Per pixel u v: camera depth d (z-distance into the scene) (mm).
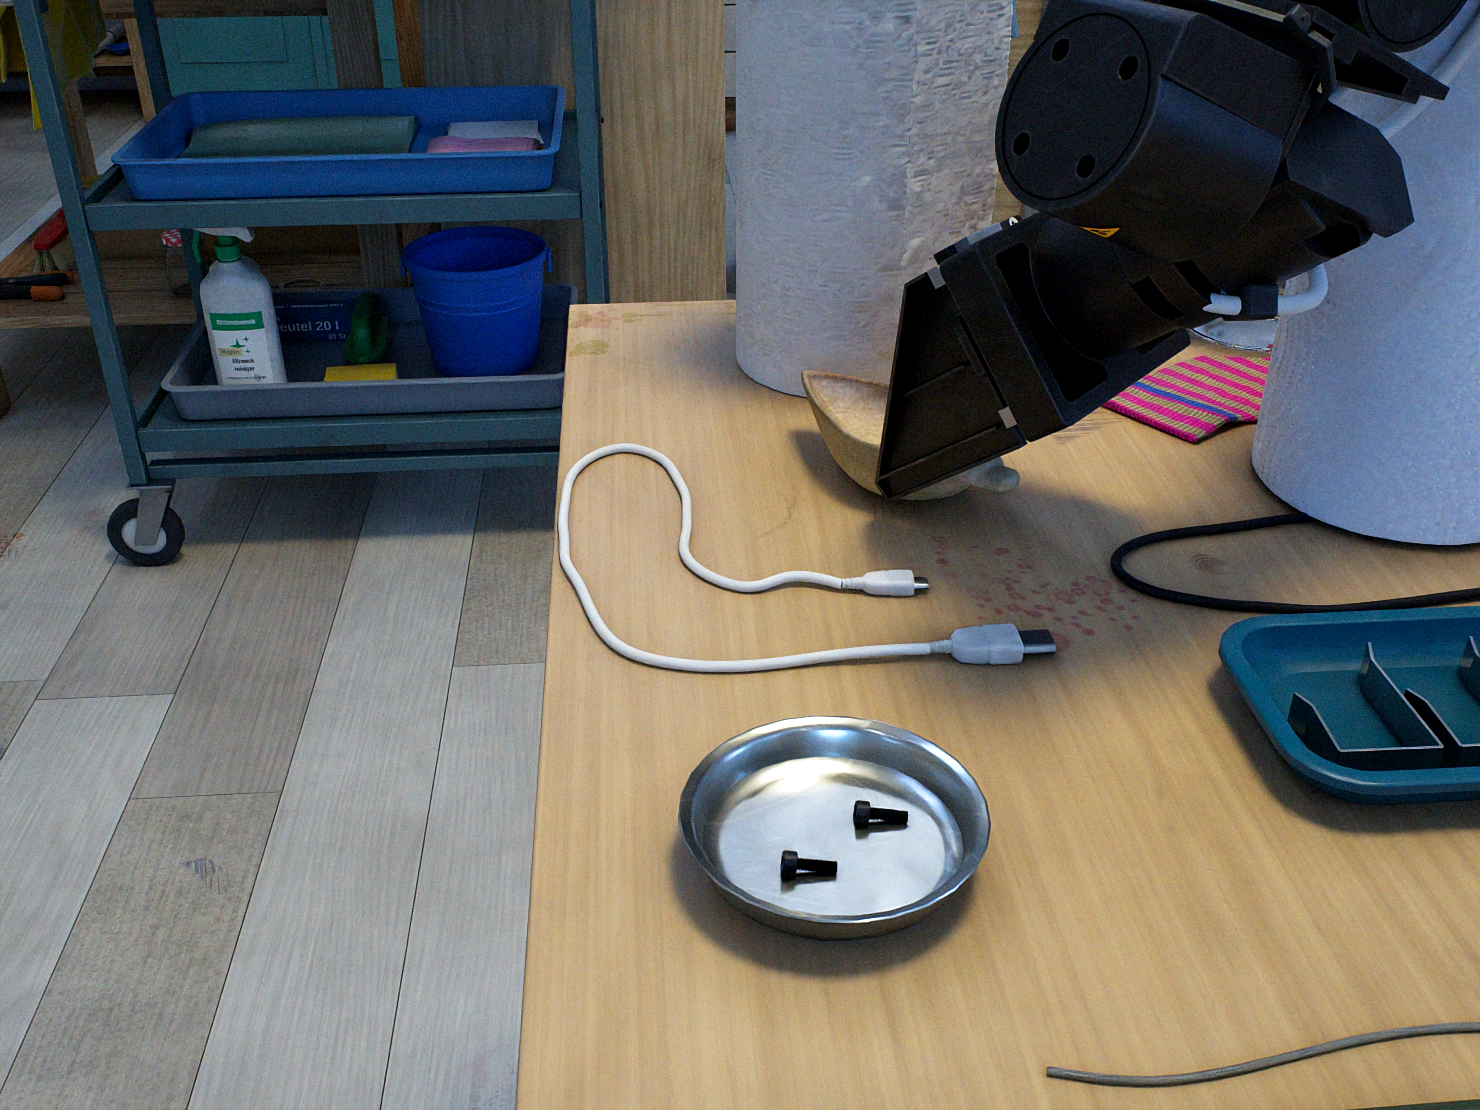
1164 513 605
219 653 1821
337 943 1395
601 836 433
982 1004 377
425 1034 1300
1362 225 458
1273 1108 349
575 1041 367
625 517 603
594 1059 362
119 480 2227
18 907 1438
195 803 1573
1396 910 406
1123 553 571
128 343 2702
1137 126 397
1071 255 501
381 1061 1274
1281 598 547
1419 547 580
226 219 1757
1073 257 501
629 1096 353
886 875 412
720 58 2175
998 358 508
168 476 1934
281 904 1441
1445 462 556
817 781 448
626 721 482
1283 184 430
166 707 1723
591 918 404
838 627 531
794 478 633
